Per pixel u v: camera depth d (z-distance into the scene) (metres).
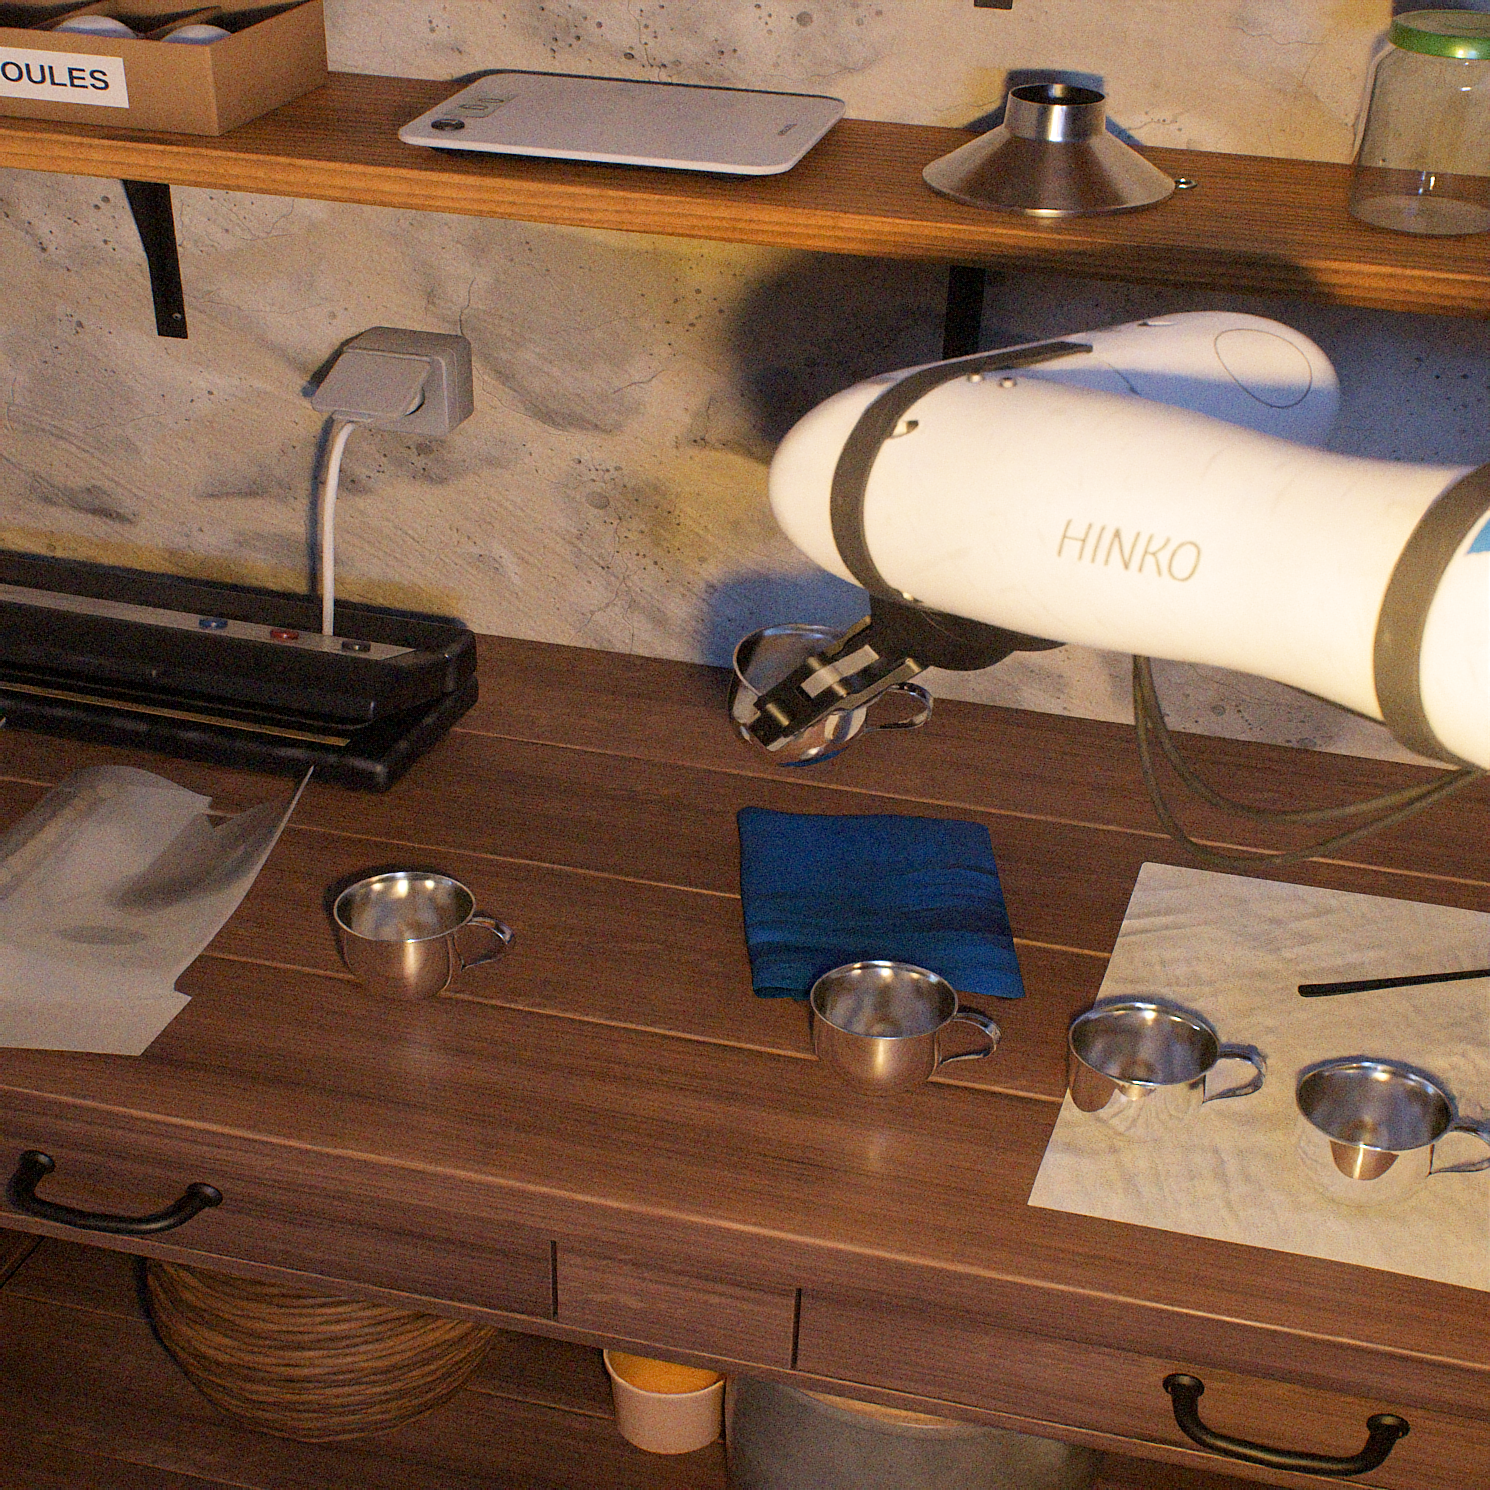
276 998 1.368
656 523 1.692
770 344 1.585
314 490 1.751
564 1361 1.885
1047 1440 1.559
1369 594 0.697
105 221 1.659
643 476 1.672
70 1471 1.771
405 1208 1.263
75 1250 1.983
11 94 1.413
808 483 0.862
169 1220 1.332
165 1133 1.277
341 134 1.411
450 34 1.512
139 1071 1.304
